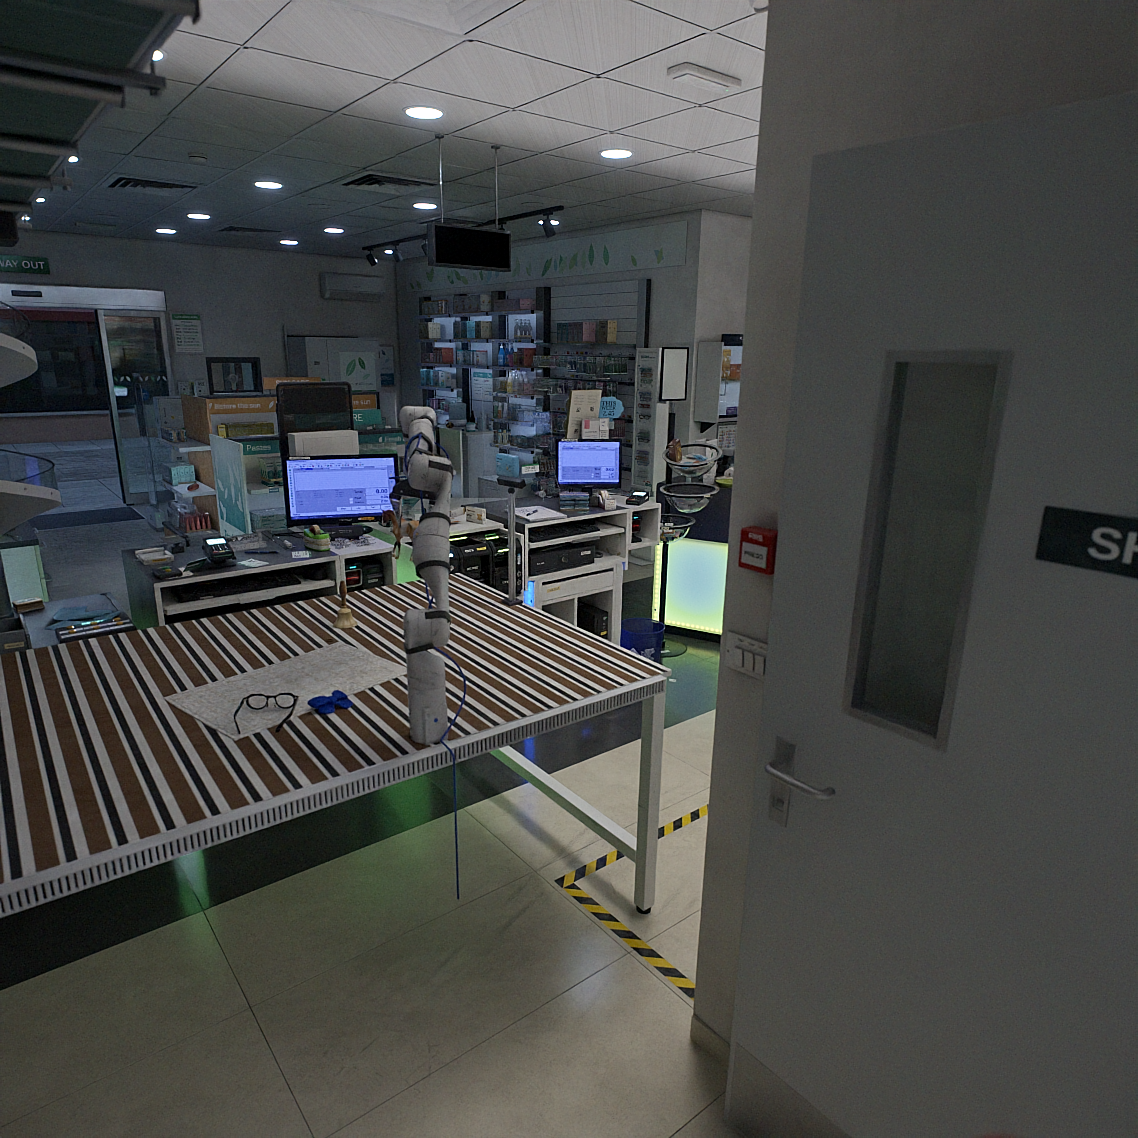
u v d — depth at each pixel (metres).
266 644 2.531
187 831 1.561
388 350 10.591
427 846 2.941
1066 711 1.149
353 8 2.630
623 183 5.361
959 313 1.168
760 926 1.699
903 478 1.401
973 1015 1.347
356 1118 1.903
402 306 10.416
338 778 1.759
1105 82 1.077
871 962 1.491
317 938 2.478
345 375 9.655
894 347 1.252
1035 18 1.128
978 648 1.232
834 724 1.463
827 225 1.304
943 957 1.372
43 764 1.795
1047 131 1.043
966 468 1.311
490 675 2.315
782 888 1.632
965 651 1.249
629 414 7.285
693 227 6.370
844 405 1.336
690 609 5.060
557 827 3.069
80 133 1.355
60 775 1.750
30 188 1.824
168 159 4.838
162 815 1.607
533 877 2.777
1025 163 1.069
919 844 1.370
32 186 1.688
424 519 1.951
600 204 6.149
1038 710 1.179
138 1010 2.202
